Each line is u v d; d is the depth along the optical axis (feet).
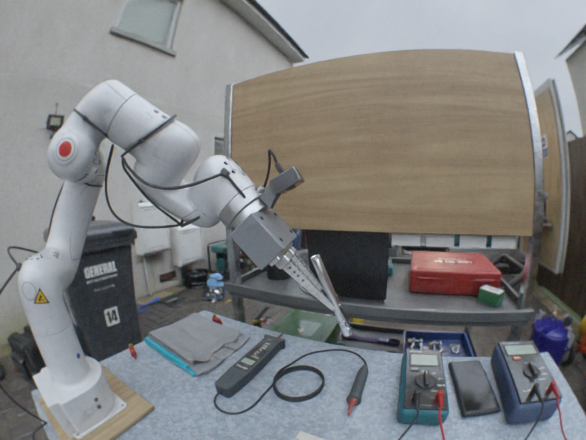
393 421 0.954
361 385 1.216
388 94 1.684
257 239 1.037
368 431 0.913
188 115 10.097
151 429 0.808
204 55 10.352
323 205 2.012
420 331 3.098
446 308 1.818
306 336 3.011
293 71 1.984
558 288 5.366
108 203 0.967
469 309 1.719
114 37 5.701
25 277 0.567
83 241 1.074
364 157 1.830
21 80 2.948
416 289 2.227
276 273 2.809
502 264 6.824
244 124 2.253
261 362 1.482
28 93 3.360
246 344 1.800
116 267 4.031
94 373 0.825
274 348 1.647
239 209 1.094
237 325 2.107
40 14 2.457
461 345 2.719
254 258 1.048
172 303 7.992
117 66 6.268
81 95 5.258
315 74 1.905
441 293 2.115
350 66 1.772
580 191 4.318
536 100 4.336
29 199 4.090
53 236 0.917
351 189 1.901
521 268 1.920
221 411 1.051
